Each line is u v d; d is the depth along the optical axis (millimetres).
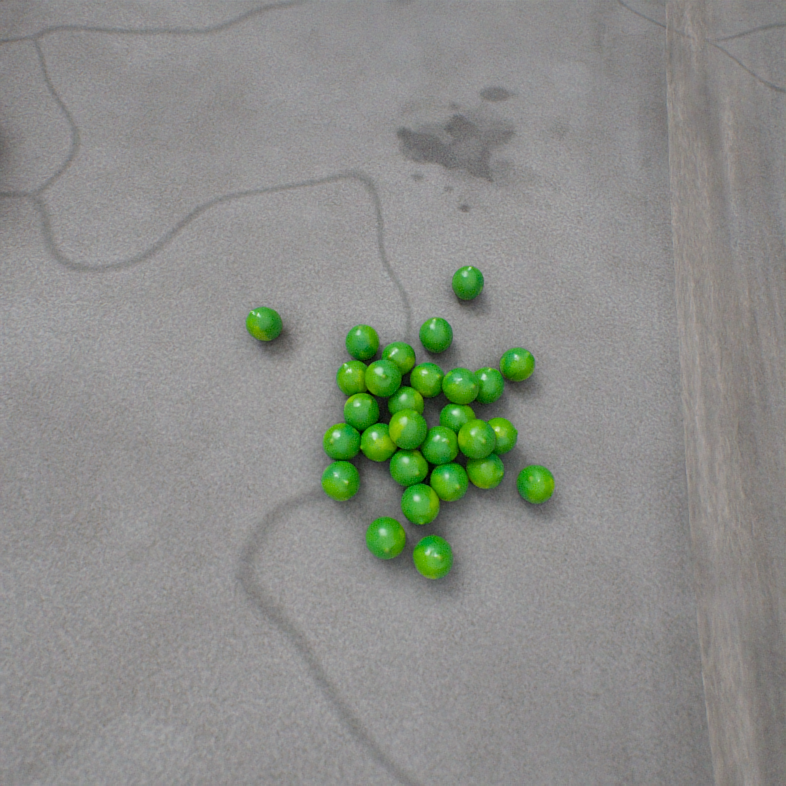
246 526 570
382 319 688
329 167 793
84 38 869
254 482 590
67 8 893
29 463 584
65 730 490
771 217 805
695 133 873
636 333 704
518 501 599
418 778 488
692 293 738
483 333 689
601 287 732
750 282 752
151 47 873
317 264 717
